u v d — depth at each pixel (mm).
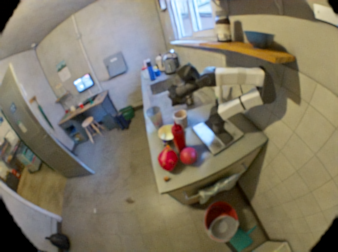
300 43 160
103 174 1409
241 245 450
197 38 919
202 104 821
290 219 226
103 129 2319
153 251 568
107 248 528
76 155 1807
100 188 1219
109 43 1599
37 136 731
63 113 1857
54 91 1589
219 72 361
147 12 1462
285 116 337
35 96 1011
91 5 1000
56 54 1217
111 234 699
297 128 278
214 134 571
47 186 1125
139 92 2379
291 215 232
